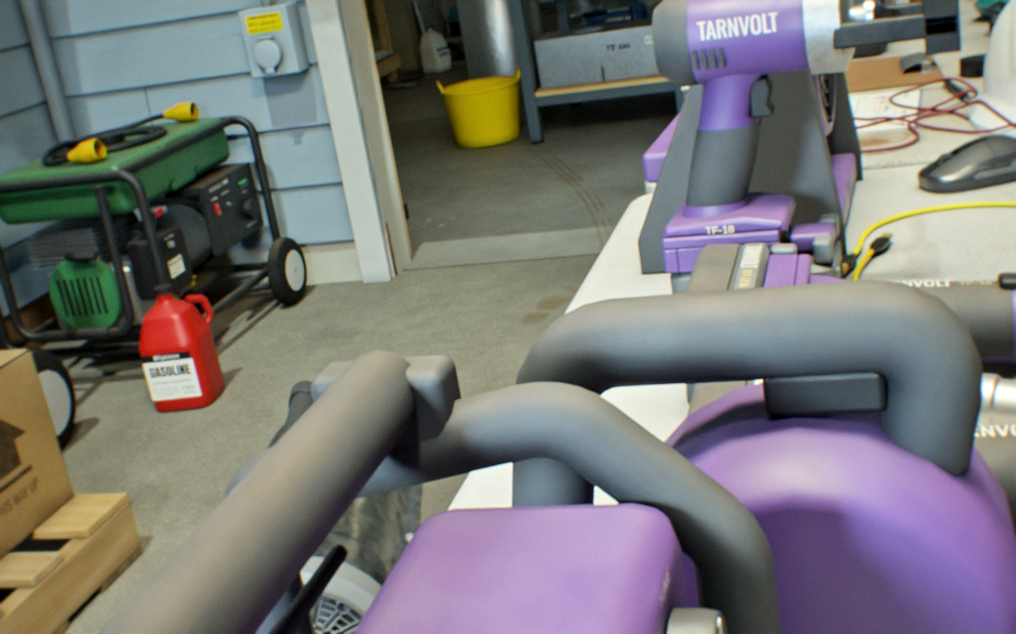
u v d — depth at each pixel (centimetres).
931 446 41.3
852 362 41.2
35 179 323.3
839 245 93.6
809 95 99.0
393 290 380.7
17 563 217.8
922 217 111.2
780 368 41.9
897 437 41.9
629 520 32.5
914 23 81.6
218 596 24.8
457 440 35.0
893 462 40.6
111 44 388.2
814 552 40.4
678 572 32.5
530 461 45.4
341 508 30.1
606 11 719.6
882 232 109.0
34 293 383.7
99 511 232.6
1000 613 39.7
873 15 84.2
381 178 388.3
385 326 349.5
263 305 388.0
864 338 40.6
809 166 101.0
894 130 143.9
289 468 29.2
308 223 392.6
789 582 41.0
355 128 375.2
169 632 23.5
